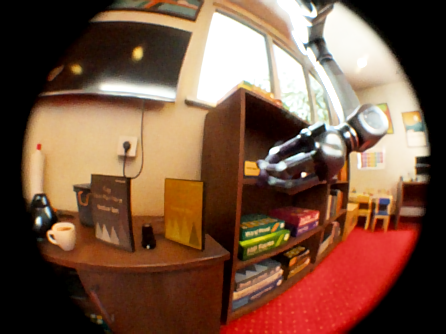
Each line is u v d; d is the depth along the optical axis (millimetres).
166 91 568
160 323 230
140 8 433
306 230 753
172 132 665
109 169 512
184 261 283
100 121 478
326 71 294
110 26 341
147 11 481
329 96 2008
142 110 585
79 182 428
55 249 134
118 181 276
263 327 397
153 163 620
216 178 579
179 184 379
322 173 217
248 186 860
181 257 299
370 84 1599
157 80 541
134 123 568
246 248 500
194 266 291
